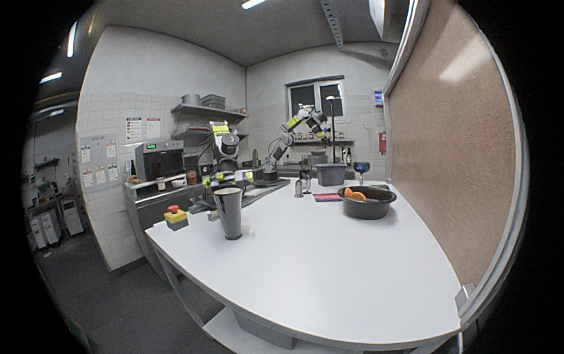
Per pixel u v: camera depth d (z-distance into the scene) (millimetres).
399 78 531
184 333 612
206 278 272
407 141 595
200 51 1723
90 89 561
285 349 471
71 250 752
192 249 374
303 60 2160
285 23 1418
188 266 302
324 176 982
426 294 140
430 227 327
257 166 2449
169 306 823
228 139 468
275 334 464
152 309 724
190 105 1544
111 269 861
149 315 650
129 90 1018
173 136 1601
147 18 649
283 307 207
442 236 243
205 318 801
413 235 335
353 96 1955
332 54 1908
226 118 2470
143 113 1258
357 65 1780
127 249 1115
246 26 1436
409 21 163
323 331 150
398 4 355
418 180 472
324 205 678
